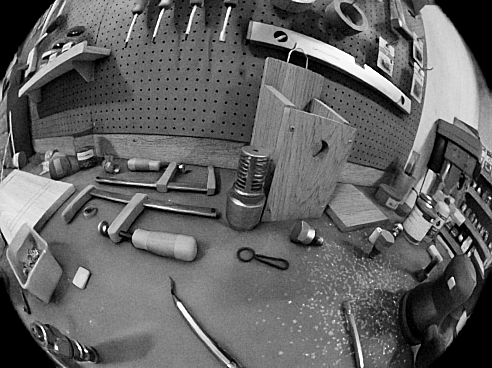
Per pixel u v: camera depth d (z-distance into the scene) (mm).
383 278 181
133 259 171
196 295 154
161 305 131
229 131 395
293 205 281
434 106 346
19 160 177
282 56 303
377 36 234
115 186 293
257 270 199
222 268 194
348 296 162
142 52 263
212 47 284
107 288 121
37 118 239
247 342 113
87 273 118
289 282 186
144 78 301
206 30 258
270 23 255
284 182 249
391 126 392
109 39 212
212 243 228
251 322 135
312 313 145
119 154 400
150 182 309
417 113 355
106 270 141
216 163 442
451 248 721
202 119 374
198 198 317
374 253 214
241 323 133
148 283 150
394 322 101
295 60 307
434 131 417
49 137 308
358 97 351
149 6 188
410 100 315
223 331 121
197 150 419
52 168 219
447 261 163
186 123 375
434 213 218
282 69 271
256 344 111
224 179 399
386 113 370
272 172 243
